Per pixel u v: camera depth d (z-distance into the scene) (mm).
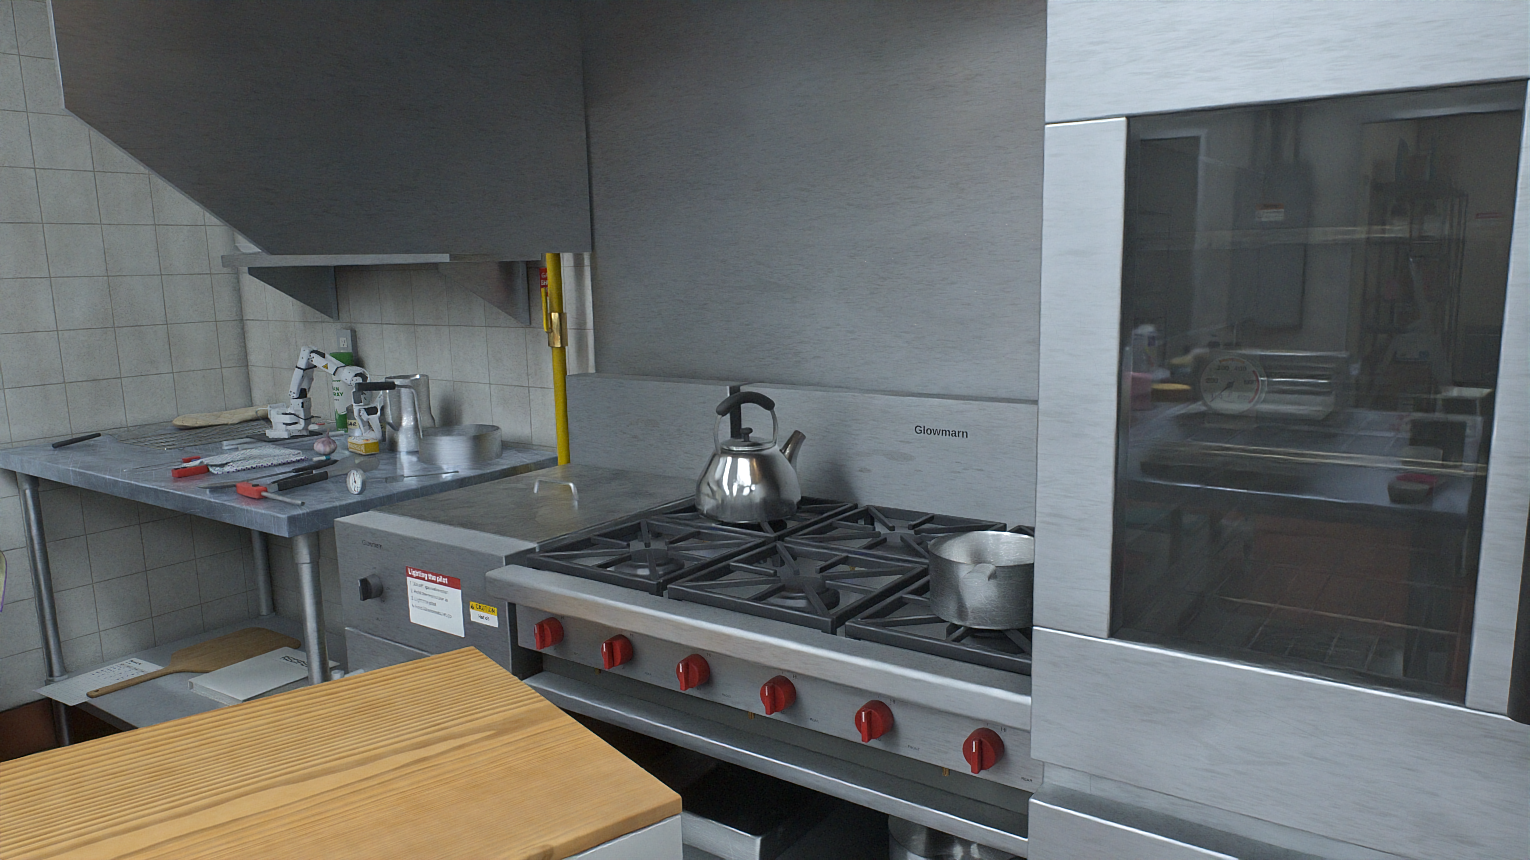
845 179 2051
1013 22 1813
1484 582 740
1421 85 717
